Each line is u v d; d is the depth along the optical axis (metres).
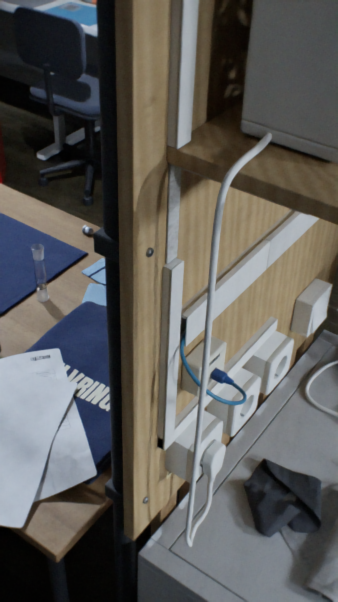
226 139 0.631
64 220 1.689
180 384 0.866
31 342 1.357
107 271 0.696
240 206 0.800
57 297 1.464
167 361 0.780
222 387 0.964
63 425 1.154
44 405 1.188
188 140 0.621
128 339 0.720
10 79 4.252
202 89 0.629
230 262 0.842
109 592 1.768
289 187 0.568
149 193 0.626
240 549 0.982
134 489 0.881
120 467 0.888
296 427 1.155
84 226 1.638
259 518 1.002
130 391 0.768
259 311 1.002
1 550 1.851
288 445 1.126
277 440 1.133
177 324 0.758
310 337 1.298
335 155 0.586
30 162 3.465
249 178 0.583
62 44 2.725
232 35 0.635
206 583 0.943
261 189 0.581
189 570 0.957
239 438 1.135
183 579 0.946
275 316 1.072
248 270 0.853
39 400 1.195
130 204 0.614
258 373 1.032
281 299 1.063
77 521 1.057
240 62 0.667
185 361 0.774
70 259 1.559
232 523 1.014
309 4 0.533
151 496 0.941
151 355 0.764
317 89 0.565
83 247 1.604
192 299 0.788
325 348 1.302
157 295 0.719
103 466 1.114
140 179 0.605
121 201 0.619
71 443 1.120
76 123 3.809
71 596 1.758
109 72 0.561
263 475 1.075
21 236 1.625
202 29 0.590
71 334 1.327
